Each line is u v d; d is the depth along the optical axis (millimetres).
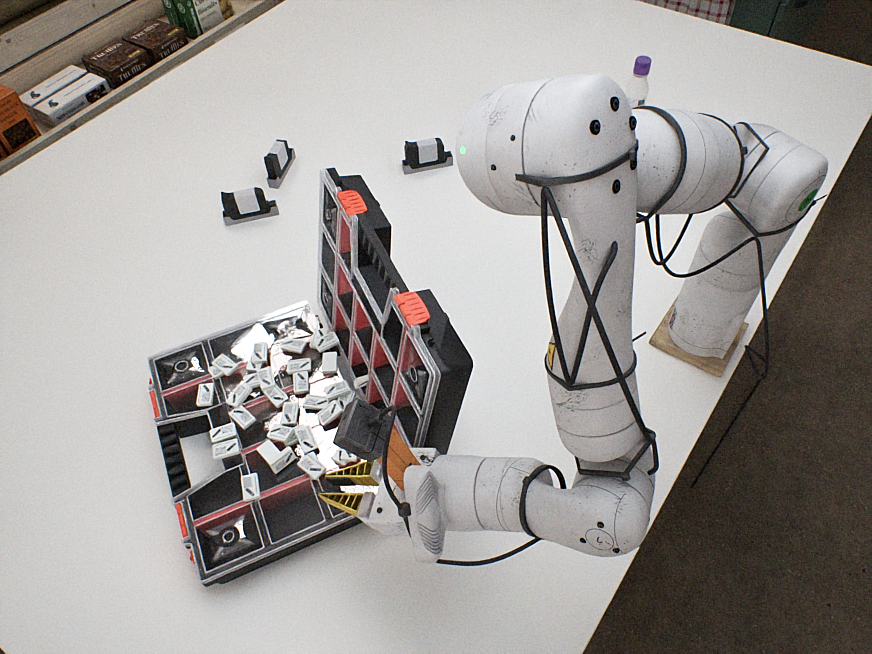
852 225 2255
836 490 1695
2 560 824
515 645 745
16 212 1212
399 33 1540
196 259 1125
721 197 615
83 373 991
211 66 1483
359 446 590
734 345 966
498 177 448
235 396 882
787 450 1766
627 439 534
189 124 1356
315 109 1372
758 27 1982
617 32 1510
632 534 549
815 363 1927
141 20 1870
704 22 1523
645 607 1541
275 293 1073
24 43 1639
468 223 1154
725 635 1499
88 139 1337
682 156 548
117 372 990
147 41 1734
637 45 1475
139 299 1075
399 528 673
